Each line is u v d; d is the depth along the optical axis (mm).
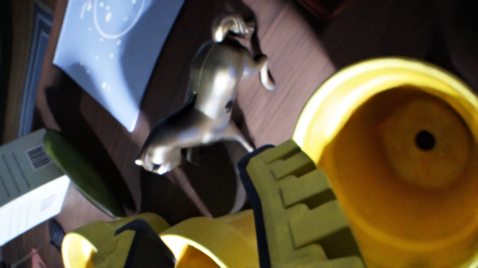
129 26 276
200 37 253
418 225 188
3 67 2032
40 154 420
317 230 69
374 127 203
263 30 226
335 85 136
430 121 193
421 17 164
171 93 297
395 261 173
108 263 105
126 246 109
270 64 239
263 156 101
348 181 193
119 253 107
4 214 375
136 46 285
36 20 1646
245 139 261
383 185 211
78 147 410
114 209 390
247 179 101
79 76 345
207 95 208
